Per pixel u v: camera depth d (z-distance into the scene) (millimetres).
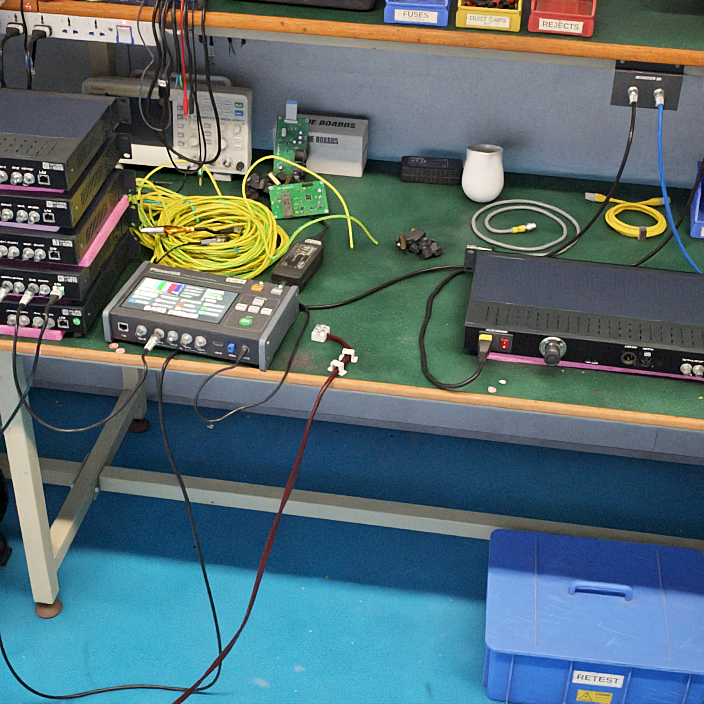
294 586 2415
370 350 1863
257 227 2027
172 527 2543
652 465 2744
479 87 2330
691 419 1743
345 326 1914
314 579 2432
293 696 2195
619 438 2744
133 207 2099
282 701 2186
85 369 2875
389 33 1915
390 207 2236
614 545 2312
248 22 1942
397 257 2091
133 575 2429
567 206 2256
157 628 2318
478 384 1798
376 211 2222
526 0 2035
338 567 2461
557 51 1889
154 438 2779
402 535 2540
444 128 2389
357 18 1946
